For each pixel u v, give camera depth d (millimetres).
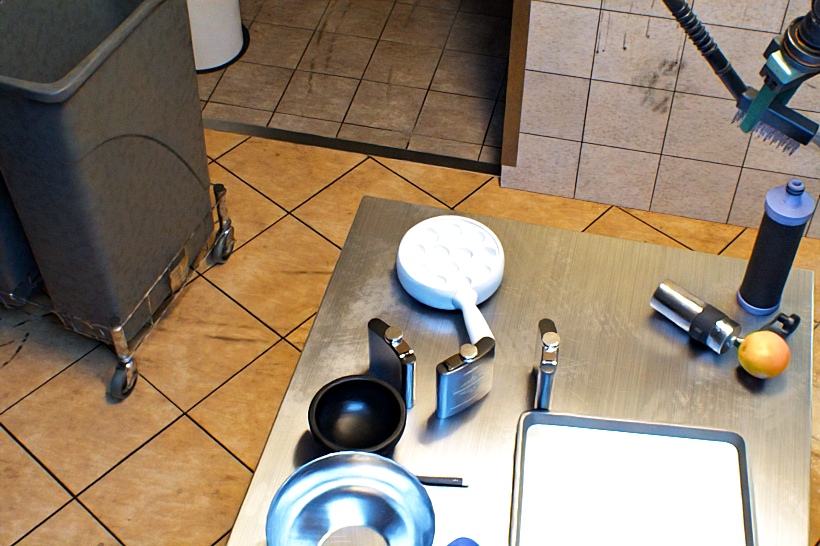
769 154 2874
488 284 1687
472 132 3324
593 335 1675
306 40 3622
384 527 1458
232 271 2966
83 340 2816
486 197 3143
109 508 2502
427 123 3351
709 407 1589
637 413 1583
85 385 2725
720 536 1453
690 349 1657
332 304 1718
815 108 2746
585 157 3023
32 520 2484
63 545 2443
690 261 1772
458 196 3147
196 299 2903
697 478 1510
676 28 2682
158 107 2424
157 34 2334
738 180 2955
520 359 1647
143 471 2565
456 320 1696
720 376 1624
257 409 2676
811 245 3016
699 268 1762
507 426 1570
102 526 2474
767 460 1531
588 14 2712
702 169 2958
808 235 3029
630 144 2957
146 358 2778
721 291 1731
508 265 1769
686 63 2743
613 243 1799
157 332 2832
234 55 3537
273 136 3314
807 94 2723
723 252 3001
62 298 2603
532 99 2930
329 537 1455
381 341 1557
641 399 1599
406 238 1741
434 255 1750
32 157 2246
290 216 3099
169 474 2559
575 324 1690
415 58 3557
